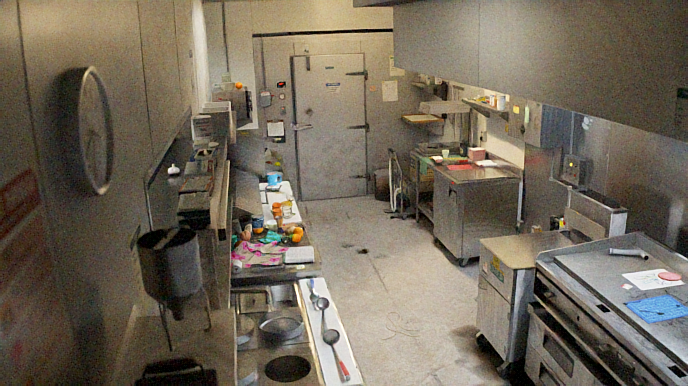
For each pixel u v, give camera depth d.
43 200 0.934
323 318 2.874
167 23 2.813
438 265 5.525
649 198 3.481
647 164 3.475
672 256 3.002
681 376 2.139
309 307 3.018
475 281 5.142
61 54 1.080
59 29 1.070
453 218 5.338
